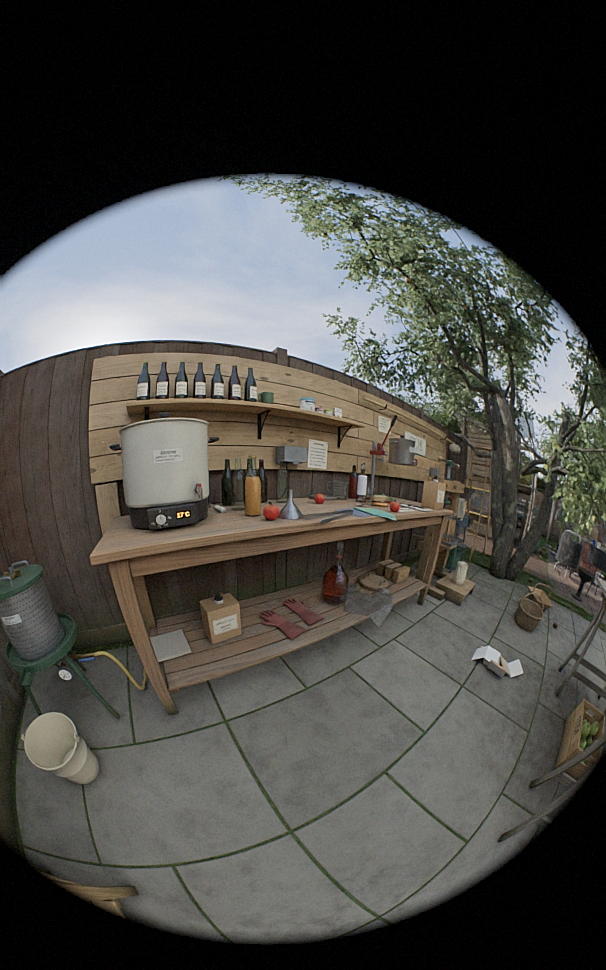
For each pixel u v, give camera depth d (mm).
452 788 428
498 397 1306
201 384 944
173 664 991
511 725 559
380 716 899
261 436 1317
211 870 251
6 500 755
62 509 971
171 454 683
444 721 772
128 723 831
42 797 274
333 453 1593
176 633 1180
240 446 1284
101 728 760
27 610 553
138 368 853
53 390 692
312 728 886
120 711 884
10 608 493
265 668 1259
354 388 1472
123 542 645
